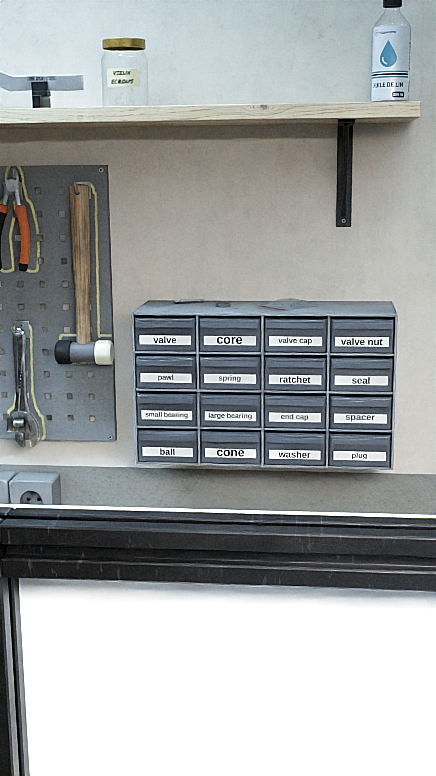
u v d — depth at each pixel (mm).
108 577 715
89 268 1627
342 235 1621
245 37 1572
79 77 1512
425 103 1564
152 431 1573
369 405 1518
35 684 784
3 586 728
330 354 1520
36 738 795
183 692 772
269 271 1647
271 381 1538
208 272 1659
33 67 1619
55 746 794
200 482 1739
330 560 704
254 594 749
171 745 783
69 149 1641
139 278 1674
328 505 1722
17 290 1685
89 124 1510
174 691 773
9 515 741
